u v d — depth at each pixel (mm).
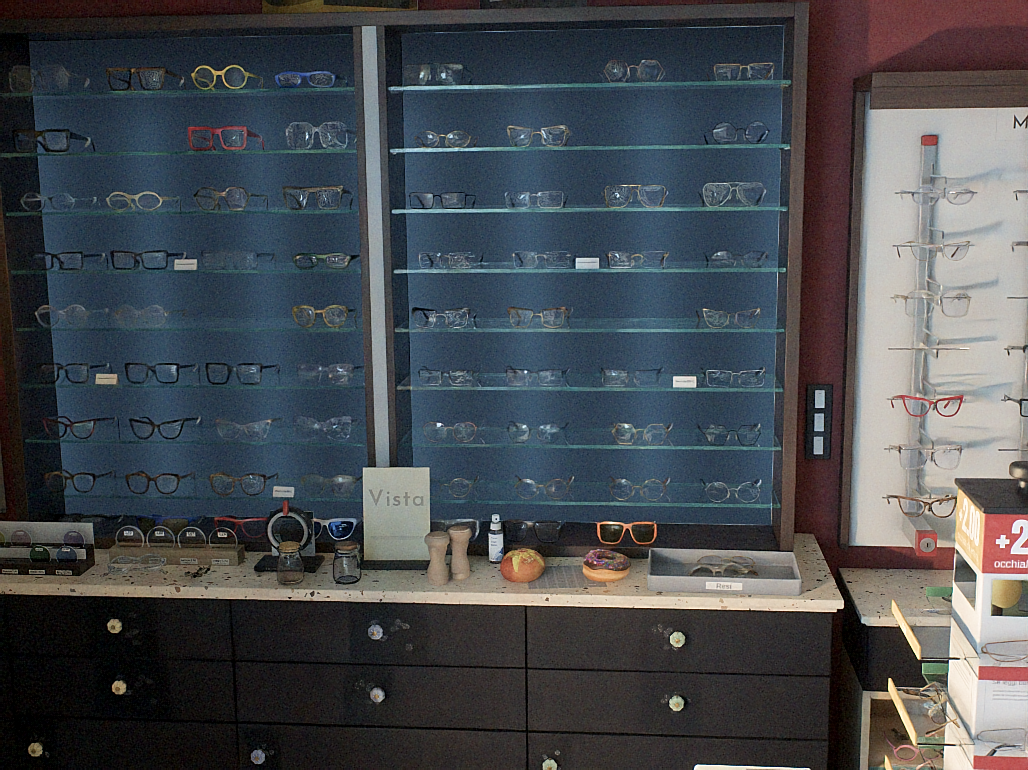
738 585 2659
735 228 2930
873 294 2946
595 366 3019
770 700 2696
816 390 3005
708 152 2905
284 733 2814
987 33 2836
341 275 3036
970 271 2916
